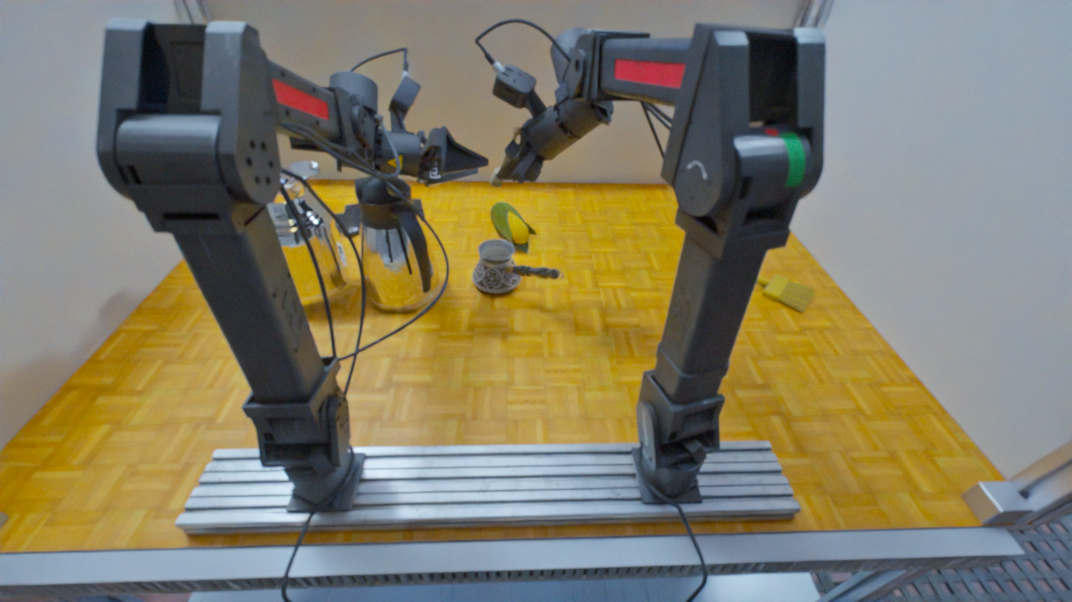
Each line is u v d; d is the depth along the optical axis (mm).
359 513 493
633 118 1076
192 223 301
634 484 529
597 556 499
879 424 641
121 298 740
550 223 1023
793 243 994
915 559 520
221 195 288
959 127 643
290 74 381
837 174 886
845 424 639
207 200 289
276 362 385
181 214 307
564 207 1081
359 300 803
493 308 799
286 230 681
